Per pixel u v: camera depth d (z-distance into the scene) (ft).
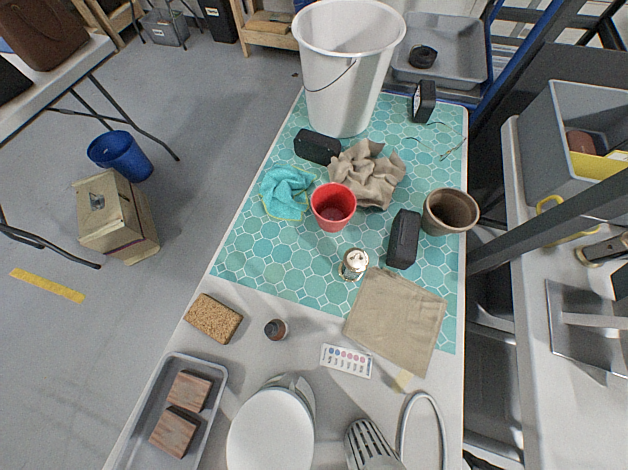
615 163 1.756
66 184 5.272
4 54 3.308
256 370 1.512
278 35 6.552
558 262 1.792
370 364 1.508
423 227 1.888
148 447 1.340
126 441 1.289
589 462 1.284
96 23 6.954
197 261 4.382
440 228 1.635
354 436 1.214
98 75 7.157
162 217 4.830
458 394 1.433
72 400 3.446
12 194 5.176
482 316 3.850
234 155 5.563
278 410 0.985
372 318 1.623
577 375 1.464
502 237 1.670
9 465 3.134
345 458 1.312
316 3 1.964
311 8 1.949
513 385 2.544
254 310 1.679
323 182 2.177
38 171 5.462
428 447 1.325
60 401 3.444
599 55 2.268
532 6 5.390
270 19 6.786
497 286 3.746
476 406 2.469
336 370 1.503
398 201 2.066
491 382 2.561
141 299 4.087
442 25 3.233
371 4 1.965
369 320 1.617
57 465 3.124
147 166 5.177
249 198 2.113
